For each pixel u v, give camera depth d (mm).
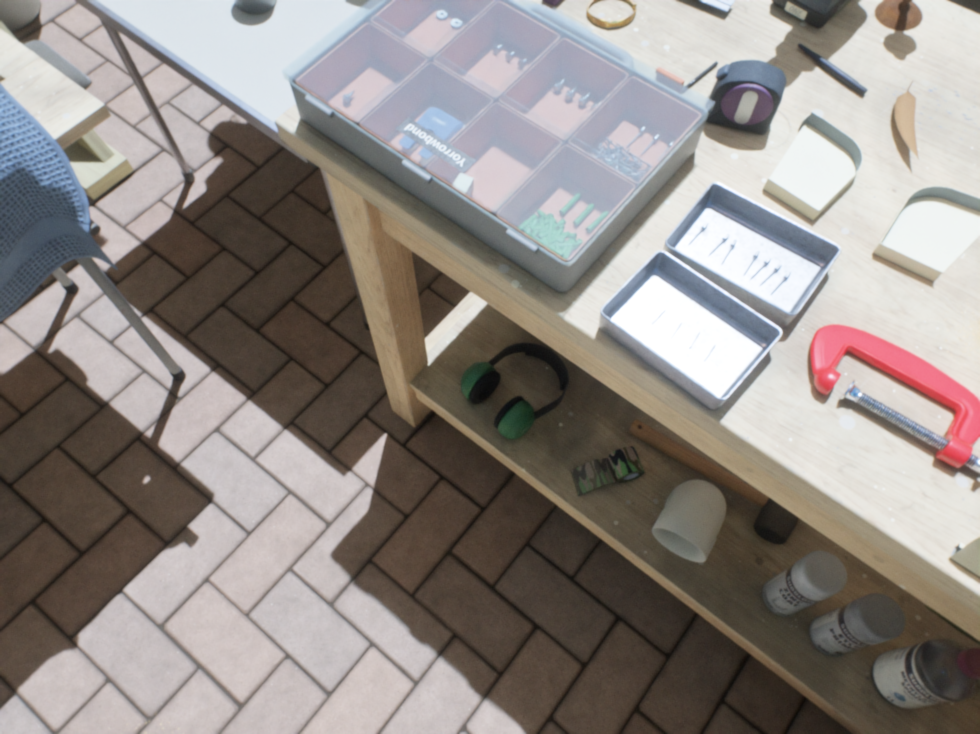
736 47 1067
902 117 1006
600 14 1097
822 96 1028
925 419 831
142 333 1634
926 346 868
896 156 984
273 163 2112
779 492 940
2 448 1759
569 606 1604
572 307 891
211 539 1665
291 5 1363
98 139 2029
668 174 947
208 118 2179
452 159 890
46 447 1759
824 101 1024
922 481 801
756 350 862
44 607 1610
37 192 1118
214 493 1709
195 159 2116
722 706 1524
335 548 1656
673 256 894
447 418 1623
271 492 1709
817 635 1342
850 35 1074
